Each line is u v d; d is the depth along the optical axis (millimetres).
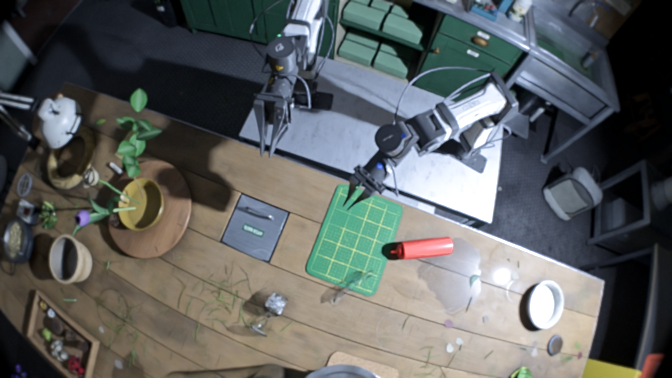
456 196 1073
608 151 2273
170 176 991
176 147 1061
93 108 1097
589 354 1710
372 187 717
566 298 969
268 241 987
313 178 1055
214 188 1026
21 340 1461
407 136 630
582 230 2014
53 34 2377
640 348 1002
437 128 688
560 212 1978
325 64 1206
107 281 902
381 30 1811
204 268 947
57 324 784
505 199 2047
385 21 1739
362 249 992
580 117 1590
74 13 2476
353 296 952
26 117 2045
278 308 878
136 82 2175
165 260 961
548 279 990
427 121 684
